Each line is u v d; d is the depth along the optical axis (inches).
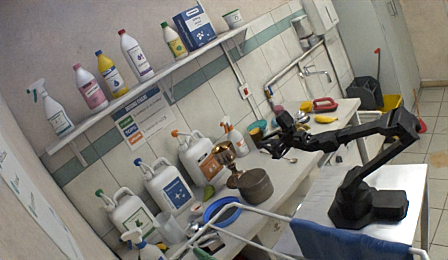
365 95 94.90
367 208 35.47
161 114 61.46
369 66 101.22
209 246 43.26
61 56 48.71
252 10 76.48
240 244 43.56
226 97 71.50
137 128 58.35
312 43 85.44
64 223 16.47
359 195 35.79
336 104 64.24
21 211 7.82
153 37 60.03
